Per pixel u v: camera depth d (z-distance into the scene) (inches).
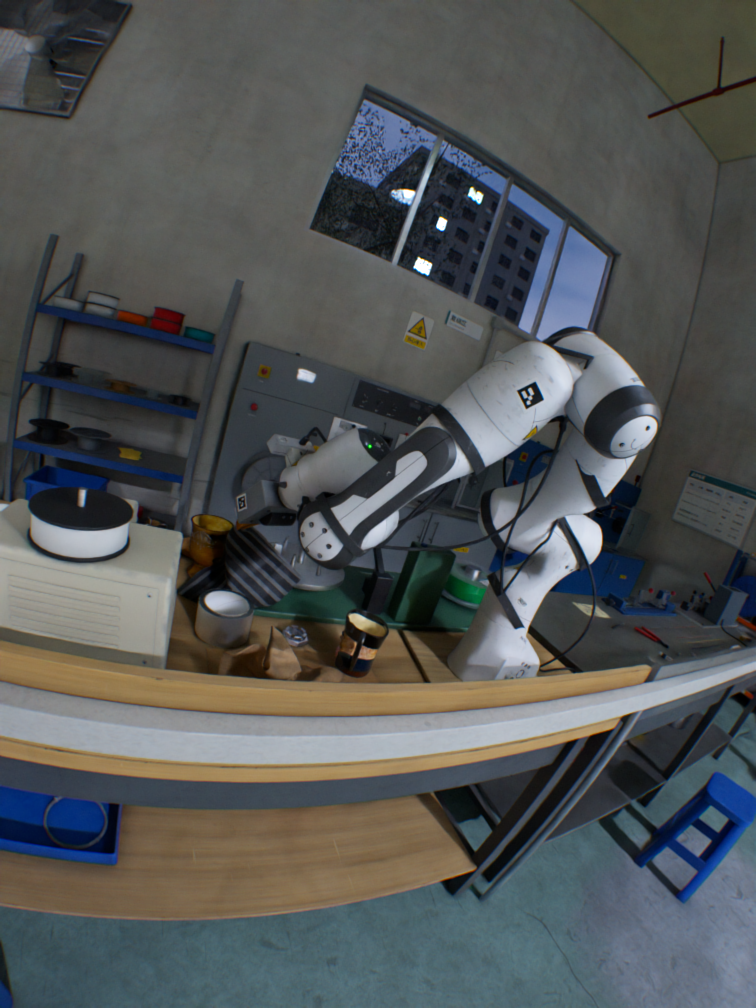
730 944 29.43
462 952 31.00
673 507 165.41
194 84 71.51
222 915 24.58
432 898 37.83
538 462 146.85
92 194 74.15
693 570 150.99
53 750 13.42
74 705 12.66
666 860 46.57
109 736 12.85
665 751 66.35
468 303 123.10
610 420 16.95
